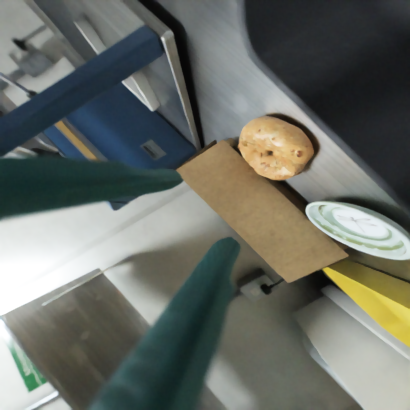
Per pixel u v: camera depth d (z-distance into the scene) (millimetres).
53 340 322
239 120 180
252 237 214
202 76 169
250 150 170
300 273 207
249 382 531
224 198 217
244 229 215
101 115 384
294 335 527
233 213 216
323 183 154
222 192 217
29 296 592
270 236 210
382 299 264
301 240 205
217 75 149
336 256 199
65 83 136
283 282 535
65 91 136
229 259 71
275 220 208
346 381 278
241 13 57
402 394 235
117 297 508
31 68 589
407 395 231
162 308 558
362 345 312
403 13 51
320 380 517
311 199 195
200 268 68
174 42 140
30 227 600
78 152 385
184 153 369
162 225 568
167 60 155
